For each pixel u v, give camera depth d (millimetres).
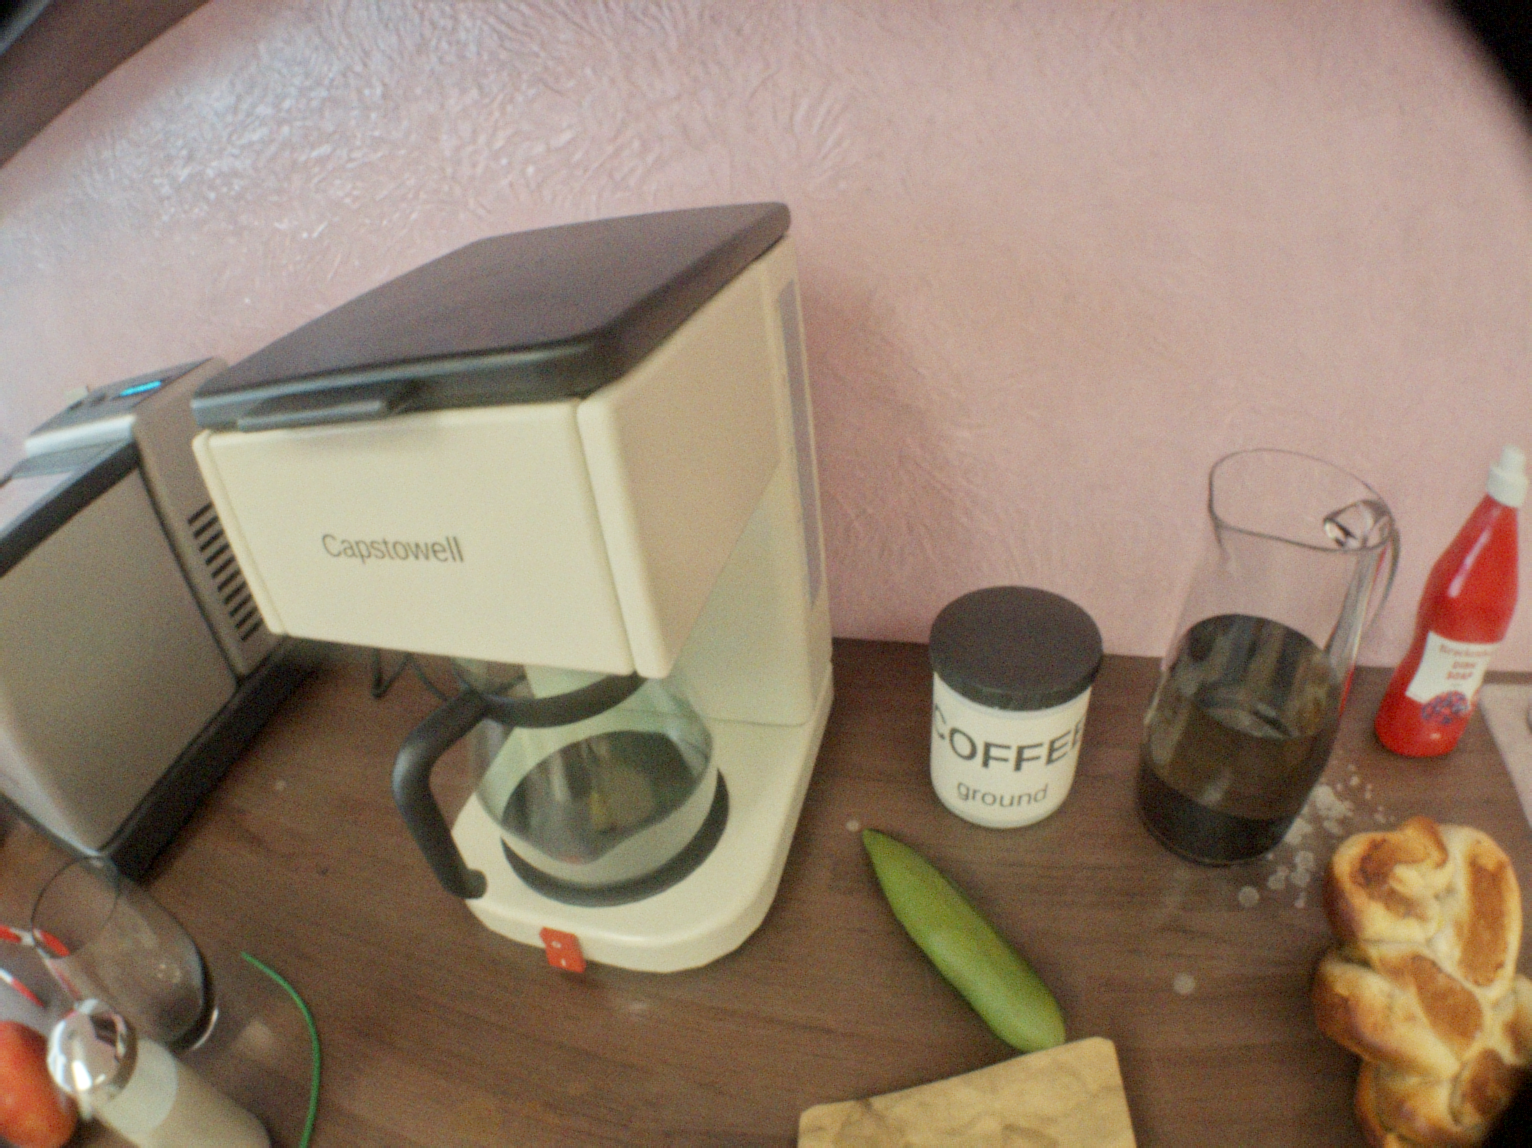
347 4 425
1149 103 356
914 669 584
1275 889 375
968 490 530
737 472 325
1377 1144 208
